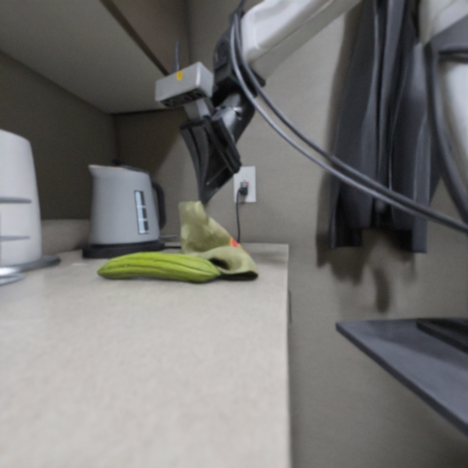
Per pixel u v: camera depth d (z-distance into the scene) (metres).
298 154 0.654
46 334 0.181
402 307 0.615
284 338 0.155
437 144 0.205
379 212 0.555
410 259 0.603
